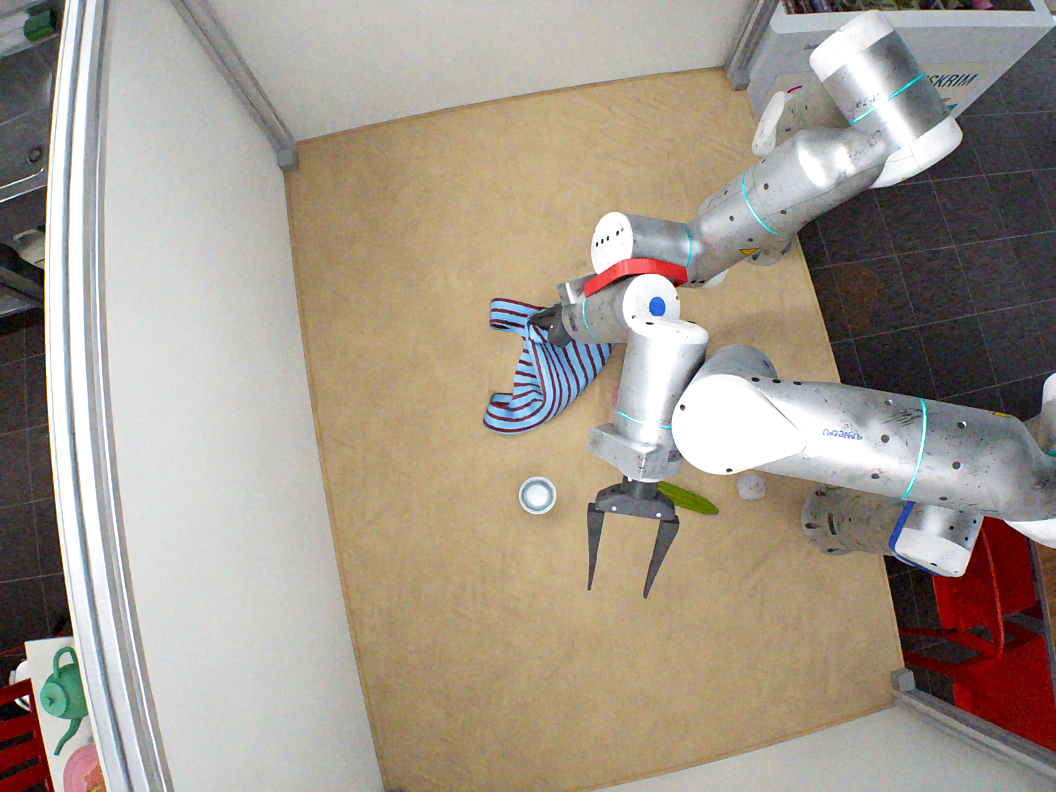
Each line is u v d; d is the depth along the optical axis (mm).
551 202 1369
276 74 1156
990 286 2274
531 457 1280
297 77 1181
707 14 1233
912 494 554
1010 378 2214
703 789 1077
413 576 1242
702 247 875
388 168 1383
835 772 1006
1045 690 1610
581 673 1211
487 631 1225
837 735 1145
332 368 1309
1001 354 2229
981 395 2202
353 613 1229
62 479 496
